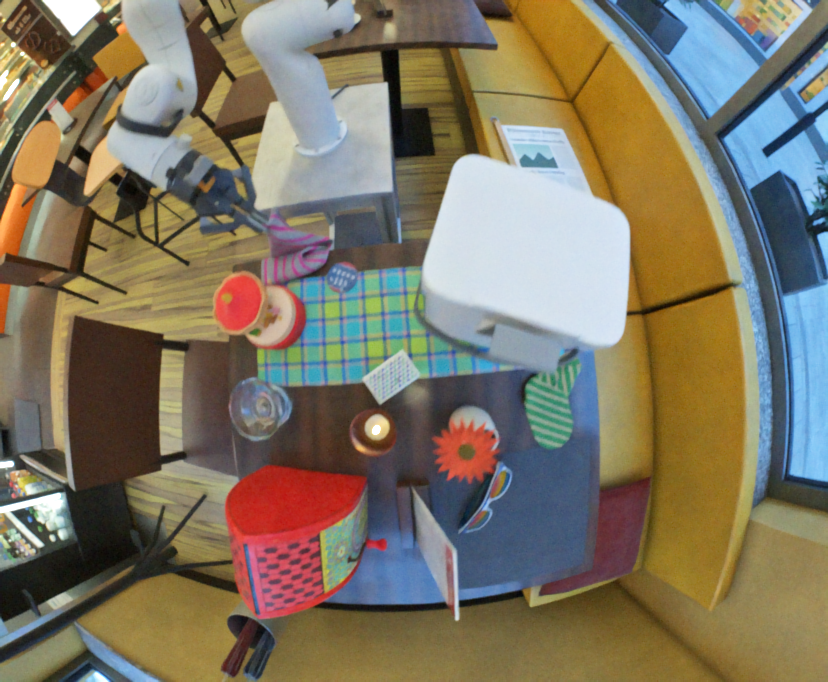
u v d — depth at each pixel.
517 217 0.247
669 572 0.520
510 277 0.239
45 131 0.390
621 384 0.752
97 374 0.455
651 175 0.654
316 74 0.364
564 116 0.912
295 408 0.478
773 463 0.392
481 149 0.951
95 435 0.426
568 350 0.488
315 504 0.330
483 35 0.641
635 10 1.501
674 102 0.586
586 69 0.769
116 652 0.303
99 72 1.357
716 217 0.481
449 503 0.449
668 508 0.607
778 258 1.099
